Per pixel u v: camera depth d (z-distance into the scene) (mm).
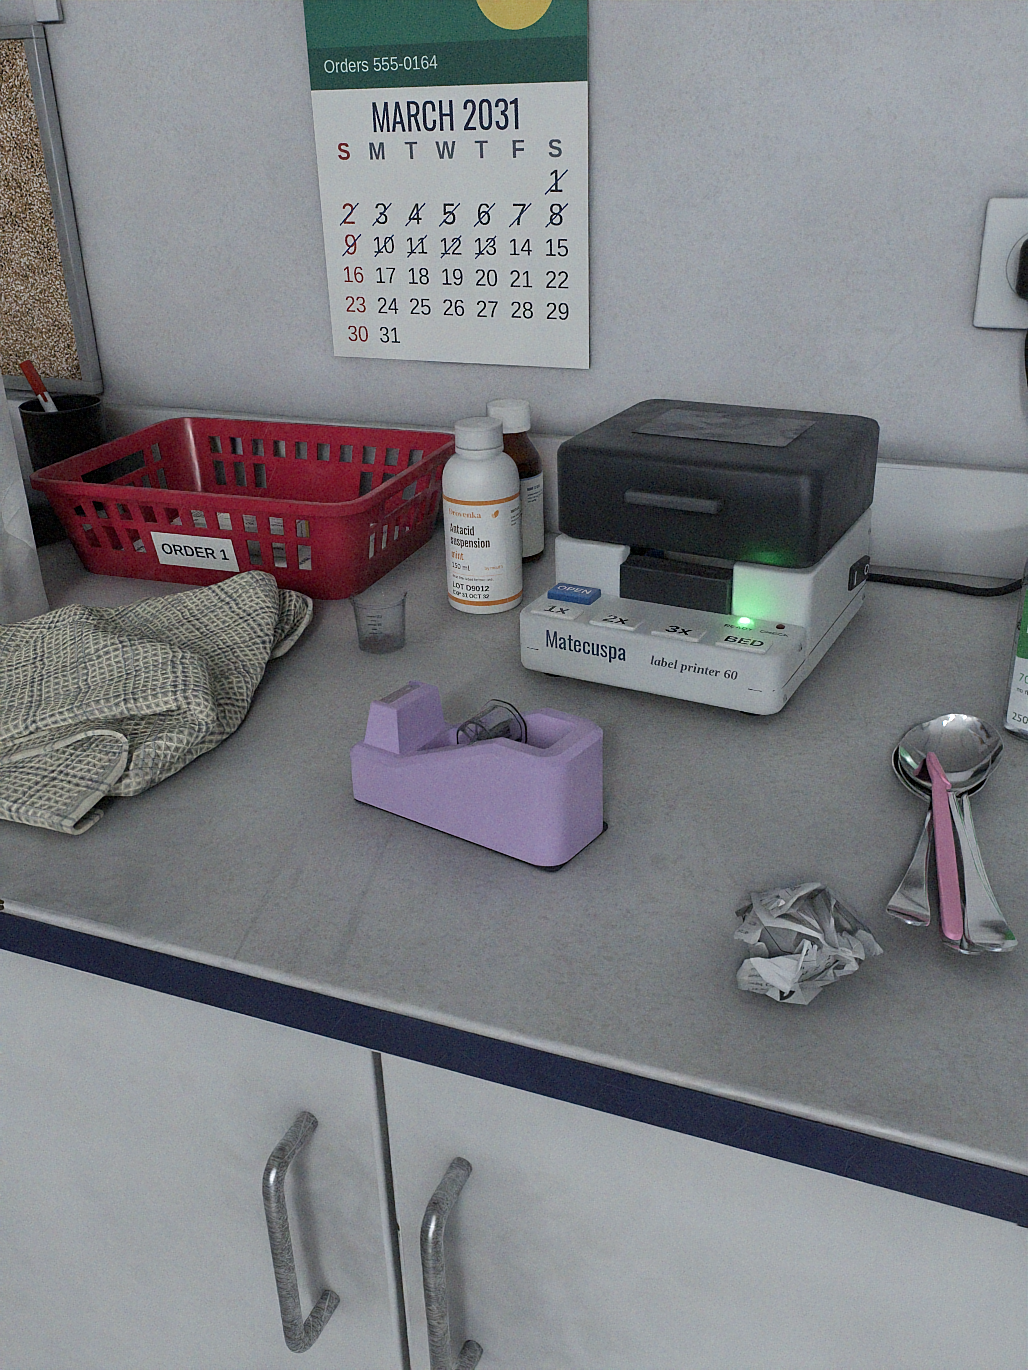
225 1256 674
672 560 792
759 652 718
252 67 1014
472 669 816
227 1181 646
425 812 638
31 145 1108
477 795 611
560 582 824
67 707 695
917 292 894
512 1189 567
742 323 948
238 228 1077
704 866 603
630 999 517
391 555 980
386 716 642
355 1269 635
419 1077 560
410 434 1063
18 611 904
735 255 931
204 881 605
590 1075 491
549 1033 500
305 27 979
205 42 1021
